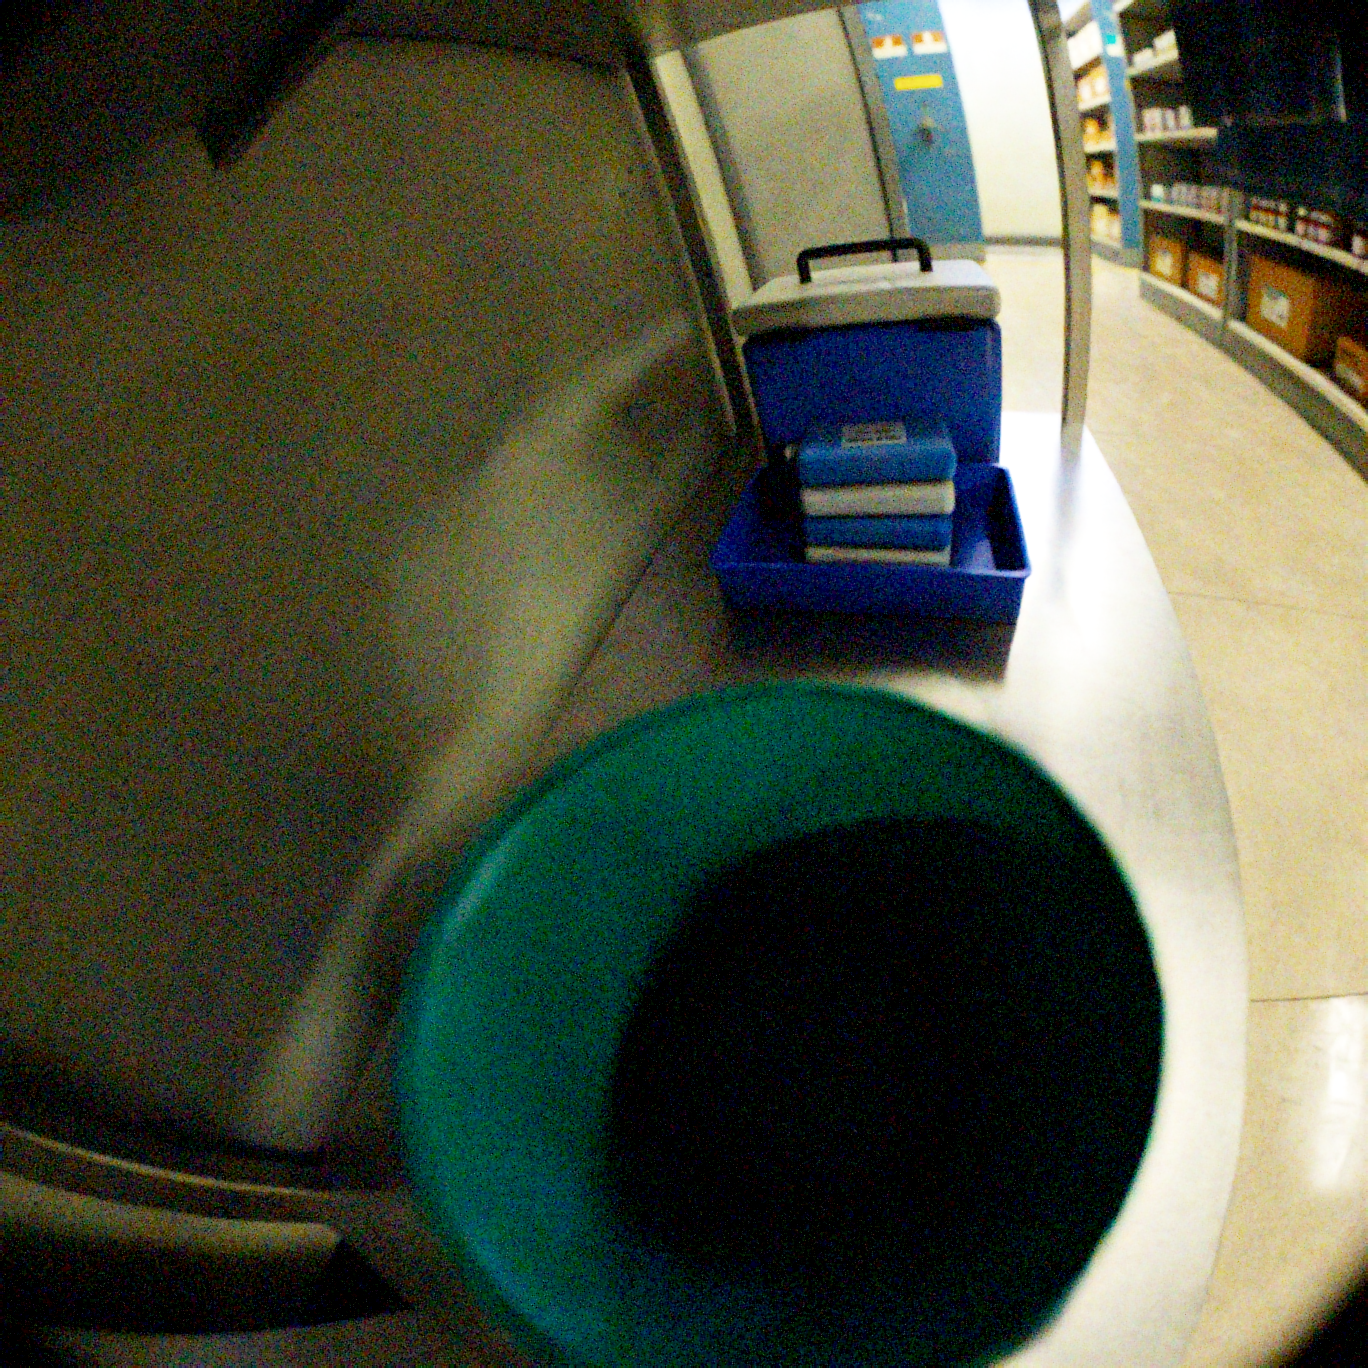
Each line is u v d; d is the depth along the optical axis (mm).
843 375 529
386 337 328
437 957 161
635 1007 265
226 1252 175
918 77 1898
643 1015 272
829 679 457
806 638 499
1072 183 390
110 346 160
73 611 172
